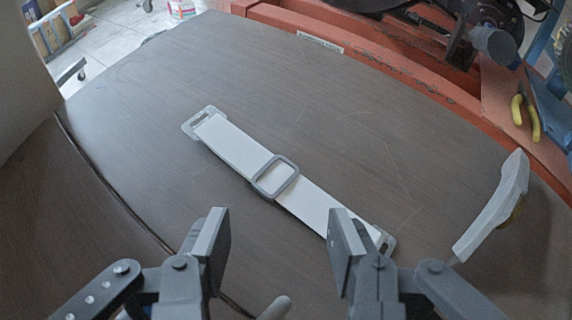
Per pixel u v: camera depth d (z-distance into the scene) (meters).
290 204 0.160
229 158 0.175
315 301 0.131
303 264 0.143
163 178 0.171
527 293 0.118
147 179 0.170
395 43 0.333
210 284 0.083
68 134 0.199
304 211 0.158
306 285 0.136
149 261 0.137
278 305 0.097
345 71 0.252
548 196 0.173
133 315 0.065
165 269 0.069
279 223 0.158
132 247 0.141
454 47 0.277
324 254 0.147
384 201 0.169
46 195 0.153
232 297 0.130
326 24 0.322
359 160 0.188
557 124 0.242
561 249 0.135
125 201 0.159
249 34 0.286
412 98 0.236
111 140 0.188
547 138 0.229
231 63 0.250
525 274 0.128
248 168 0.172
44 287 0.112
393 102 0.229
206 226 0.096
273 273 0.139
